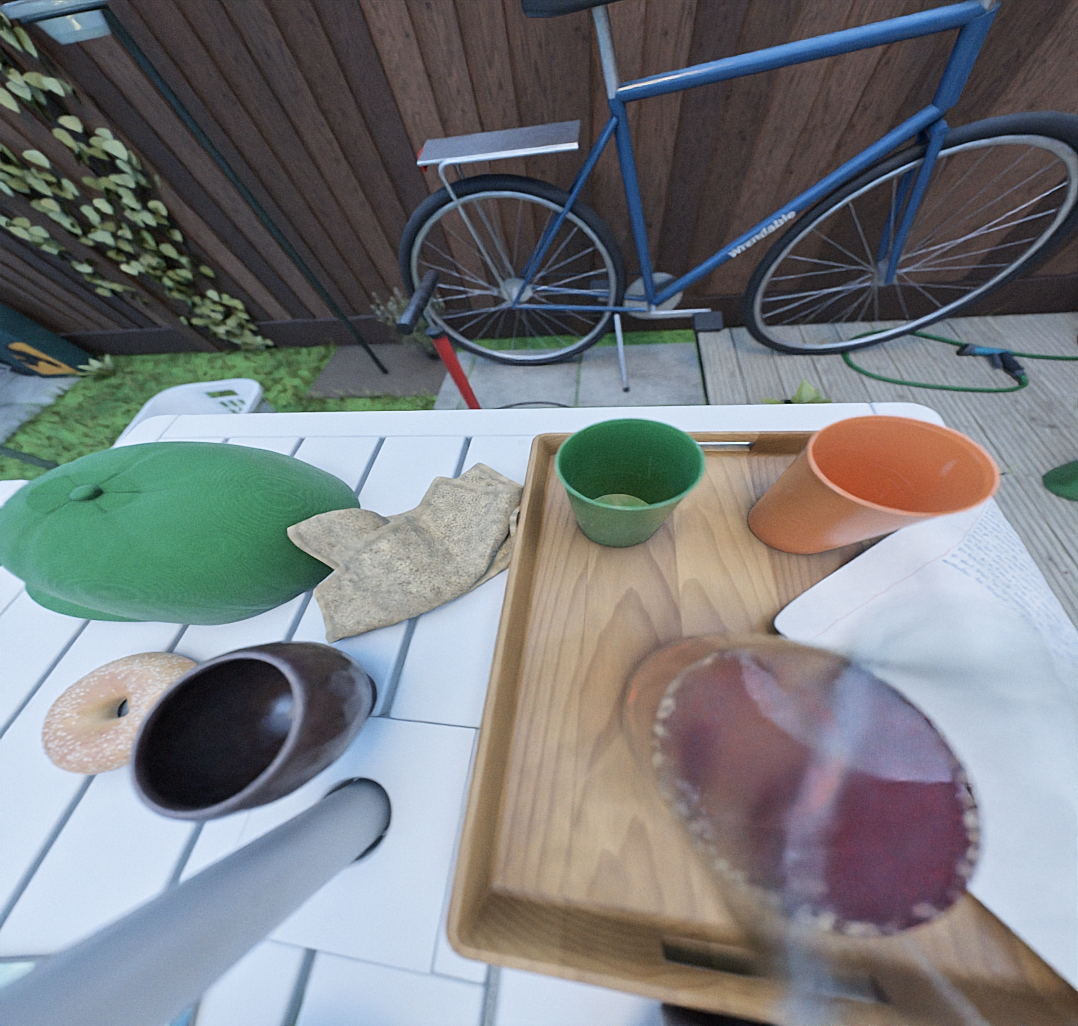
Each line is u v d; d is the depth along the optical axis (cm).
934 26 57.8
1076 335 123.7
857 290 128.1
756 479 27.8
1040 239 88.9
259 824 20.2
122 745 21.1
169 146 103.8
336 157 102.8
